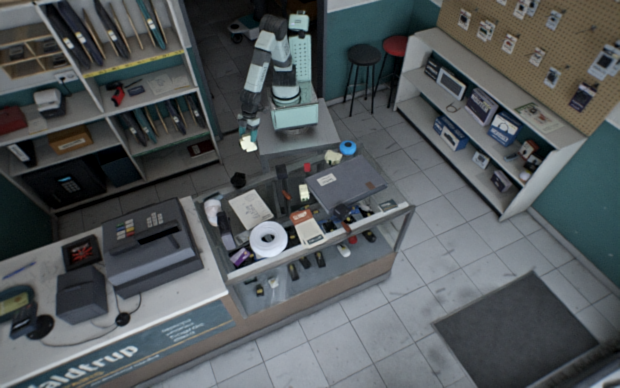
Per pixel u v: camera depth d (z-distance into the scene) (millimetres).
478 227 2908
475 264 2717
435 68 3201
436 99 3128
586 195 2475
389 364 2314
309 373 2290
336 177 1993
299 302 2277
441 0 2982
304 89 2113
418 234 2879
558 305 2517
